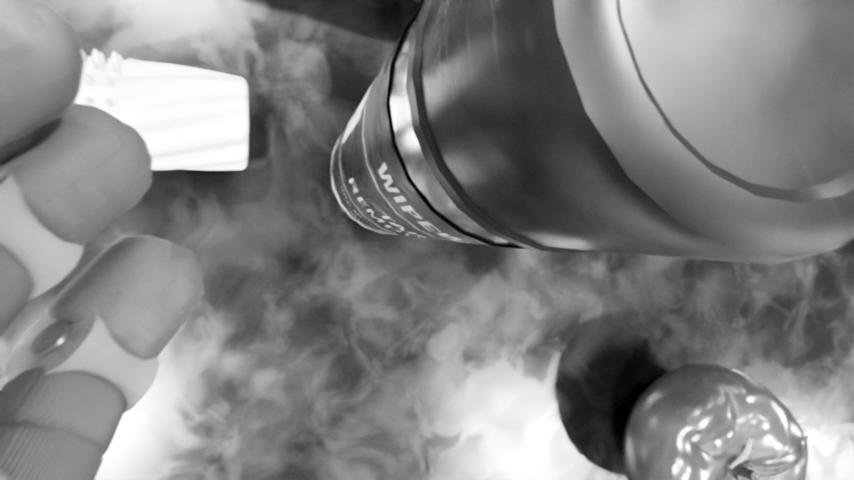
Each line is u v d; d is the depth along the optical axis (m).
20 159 0.066
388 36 0.254
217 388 0.238
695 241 0.051
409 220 0.140
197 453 0.237
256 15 0.236
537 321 0.284
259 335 0.243
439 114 0.076
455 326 0.271
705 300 0.317
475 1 0.058
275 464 0.247
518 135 0.057
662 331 0.309
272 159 0.241
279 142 0.242
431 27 0.077
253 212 0.240
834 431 0.353
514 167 0.063
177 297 0.083
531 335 0.284
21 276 0.063
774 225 0.051
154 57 0.225
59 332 0.072
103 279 0.077
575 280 0.290
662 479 0.243
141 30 0.223
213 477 0.239
